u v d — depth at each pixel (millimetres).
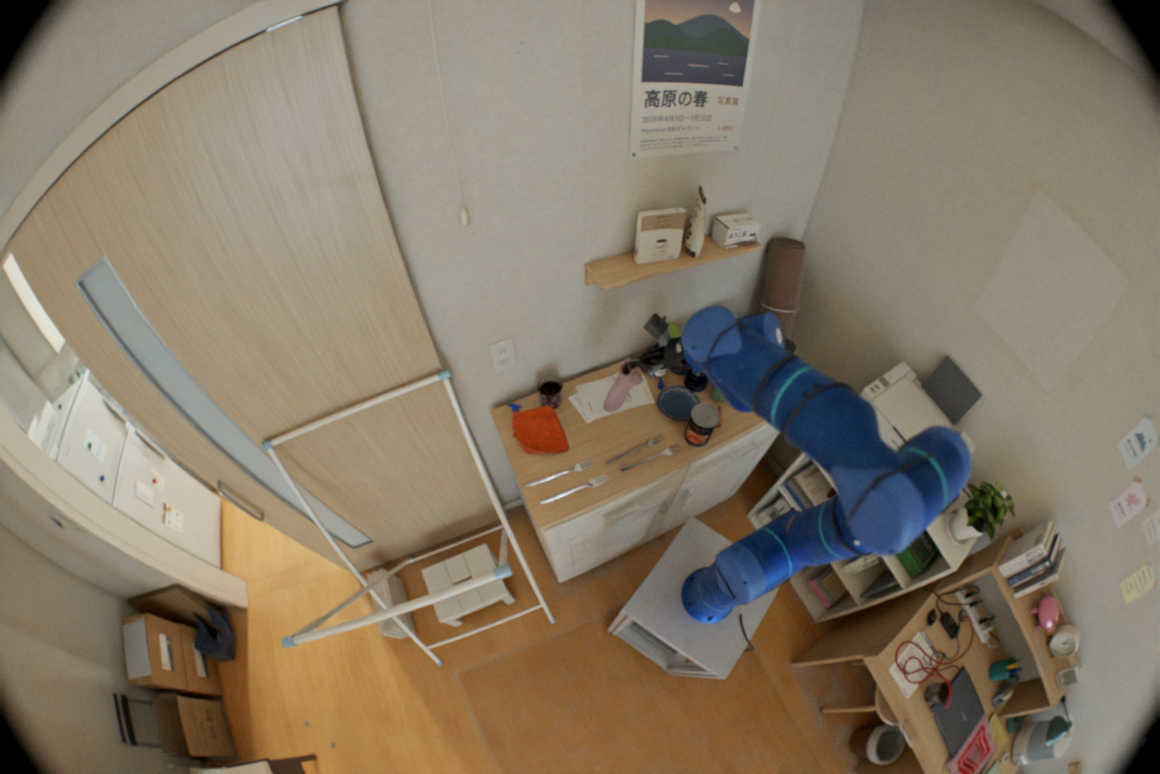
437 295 928
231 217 507
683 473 1238
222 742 950
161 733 689
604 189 906
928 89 628
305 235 619
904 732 714
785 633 1540
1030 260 571
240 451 897
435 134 643
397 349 930
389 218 715
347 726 1246
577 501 1112
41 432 571
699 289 1356
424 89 565
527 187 821
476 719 1344
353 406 969
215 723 997
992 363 792
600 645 1566
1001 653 728
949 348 936
